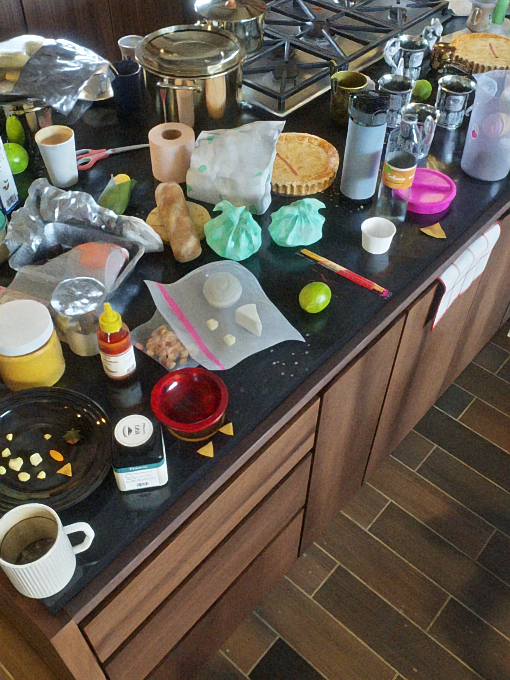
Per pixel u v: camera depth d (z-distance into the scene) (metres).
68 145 1.475
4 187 1.440
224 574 1.364
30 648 1.733
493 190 1.564
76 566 0.942
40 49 1.541
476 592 1.847
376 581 1.864
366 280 1.341
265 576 1.635
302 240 1.387
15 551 0.929
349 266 1.377
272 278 1.350
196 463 1.057
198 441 1.085
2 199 1.444
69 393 1.095
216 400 1.101
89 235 1.376
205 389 1.123
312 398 1.256
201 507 1.099
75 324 1.127
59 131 1.516
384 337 1.373
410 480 2.081
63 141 1.532
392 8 2.182
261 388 1.160
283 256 1.396
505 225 1.677
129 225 1.345
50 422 1.073
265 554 1.530
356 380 1.377
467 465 2.121
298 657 1.727
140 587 1.053
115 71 1.734
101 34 3.300
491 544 1.942
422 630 1.777
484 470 2.109
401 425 1.959
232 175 1.448
